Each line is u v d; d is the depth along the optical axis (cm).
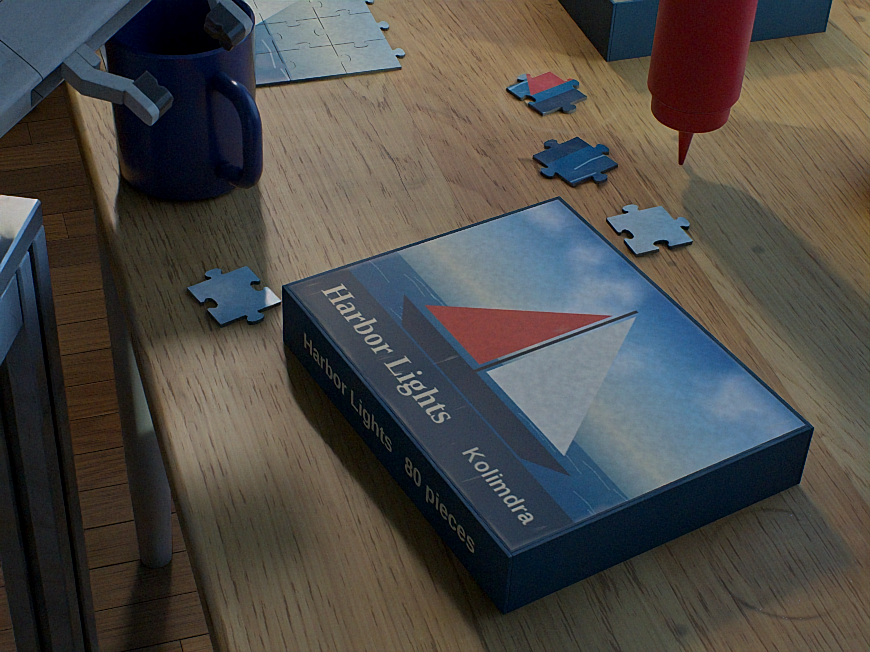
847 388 83.2
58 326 198.9
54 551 99.6
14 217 86.5
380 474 77.1
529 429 74.5
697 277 89.7
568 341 79.4
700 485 73.2
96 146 96.9
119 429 185.6
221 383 81.4
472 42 108.1
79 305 202.1
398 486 76.5
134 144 91.0
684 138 96.6
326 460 77.6
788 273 90.4
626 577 72.8
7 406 93.4
